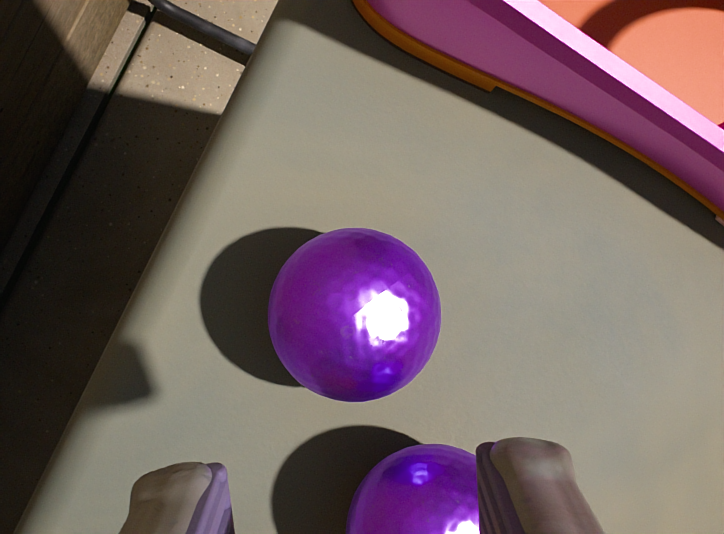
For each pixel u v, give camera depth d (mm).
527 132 254
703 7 248
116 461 236
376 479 215
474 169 252
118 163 956
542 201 253
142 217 954
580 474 248
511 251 251
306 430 242
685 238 257
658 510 250
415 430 245
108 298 944
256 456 240
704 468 252
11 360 929
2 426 923
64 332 937
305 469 241
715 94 248
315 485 241
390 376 210
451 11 217
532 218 253
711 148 224
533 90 240
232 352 241
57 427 929
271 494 239
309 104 249
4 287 934
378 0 234
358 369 206
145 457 237
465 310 249
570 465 126
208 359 241
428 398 246
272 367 242
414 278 211
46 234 944
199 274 242
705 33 248
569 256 253
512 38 217
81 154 967
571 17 241
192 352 240
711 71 248
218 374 240
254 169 246
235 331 242
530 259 252
